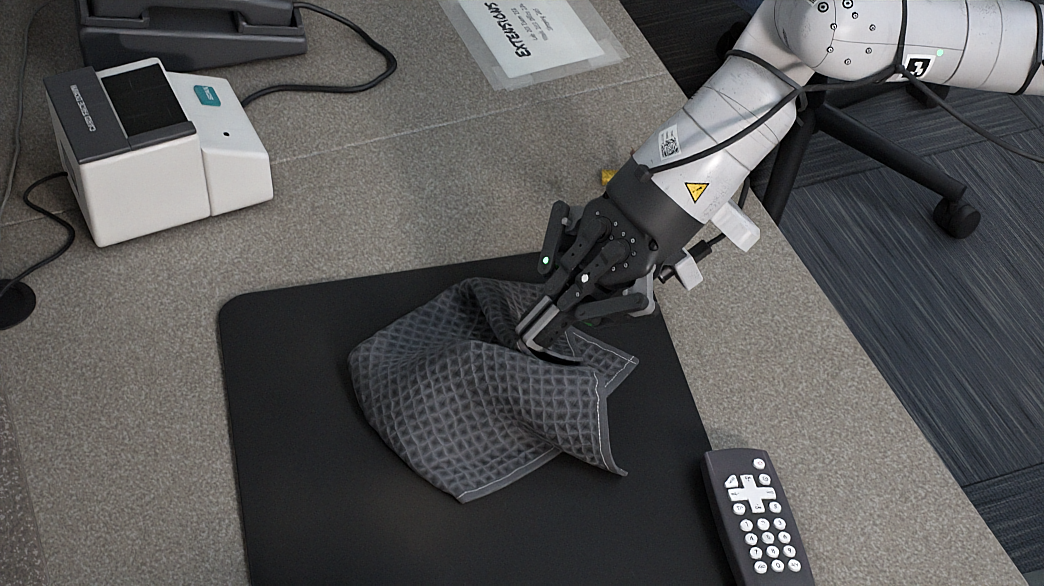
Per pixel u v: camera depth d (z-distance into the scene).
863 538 1.380
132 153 1.557
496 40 1.830
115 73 1.633
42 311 1.559
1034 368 2.533
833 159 2.855
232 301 1.560
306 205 1.654
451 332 1.512
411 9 1.869
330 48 1.823
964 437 2.444
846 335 1.533
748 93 1.356
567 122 1.737
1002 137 2.892
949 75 1.377
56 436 1.458
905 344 2.568
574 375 1.408
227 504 1.407
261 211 1.649
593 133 1.725
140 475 1.428
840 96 2.789
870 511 1.399
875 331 2.586
